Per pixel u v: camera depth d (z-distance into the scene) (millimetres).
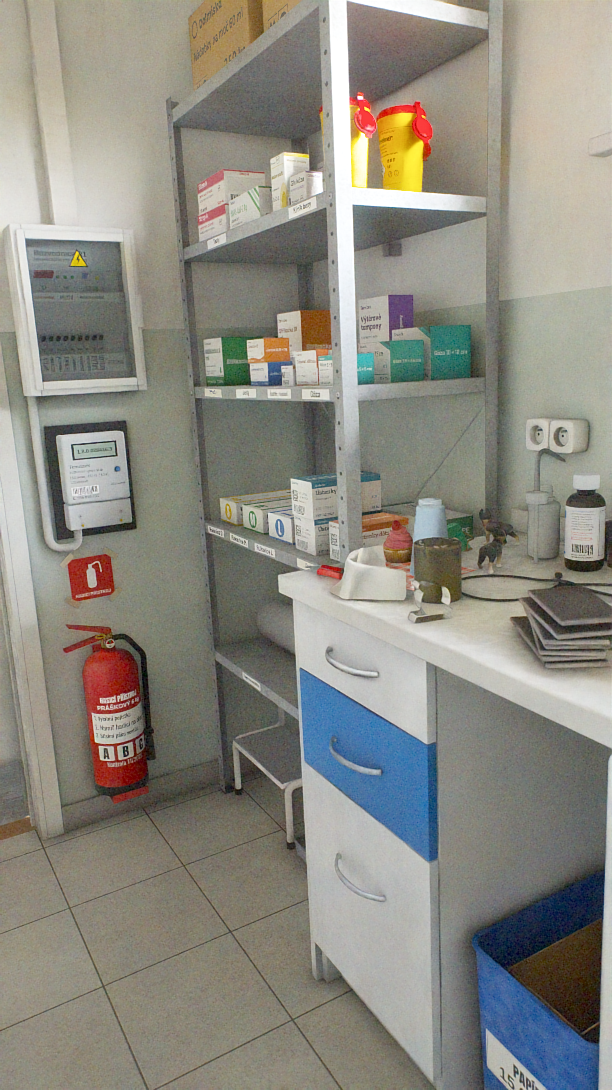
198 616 2400
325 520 1801
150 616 2322
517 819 1333
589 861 1451
